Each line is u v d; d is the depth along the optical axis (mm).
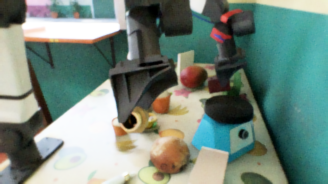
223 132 499
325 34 400
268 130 693
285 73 587
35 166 502
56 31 1241
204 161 423
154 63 364
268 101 724
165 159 476
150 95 396
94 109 774
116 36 1400
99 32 1185
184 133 633
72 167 510
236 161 523
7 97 411
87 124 683
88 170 501
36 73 1706
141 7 365
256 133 629
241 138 515
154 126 646
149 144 588
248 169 499
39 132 1900
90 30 1262
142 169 503
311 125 418
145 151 561
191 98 849
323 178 363
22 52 405
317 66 417
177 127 663
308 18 478
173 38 1314
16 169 492
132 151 562
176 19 361
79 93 1689
